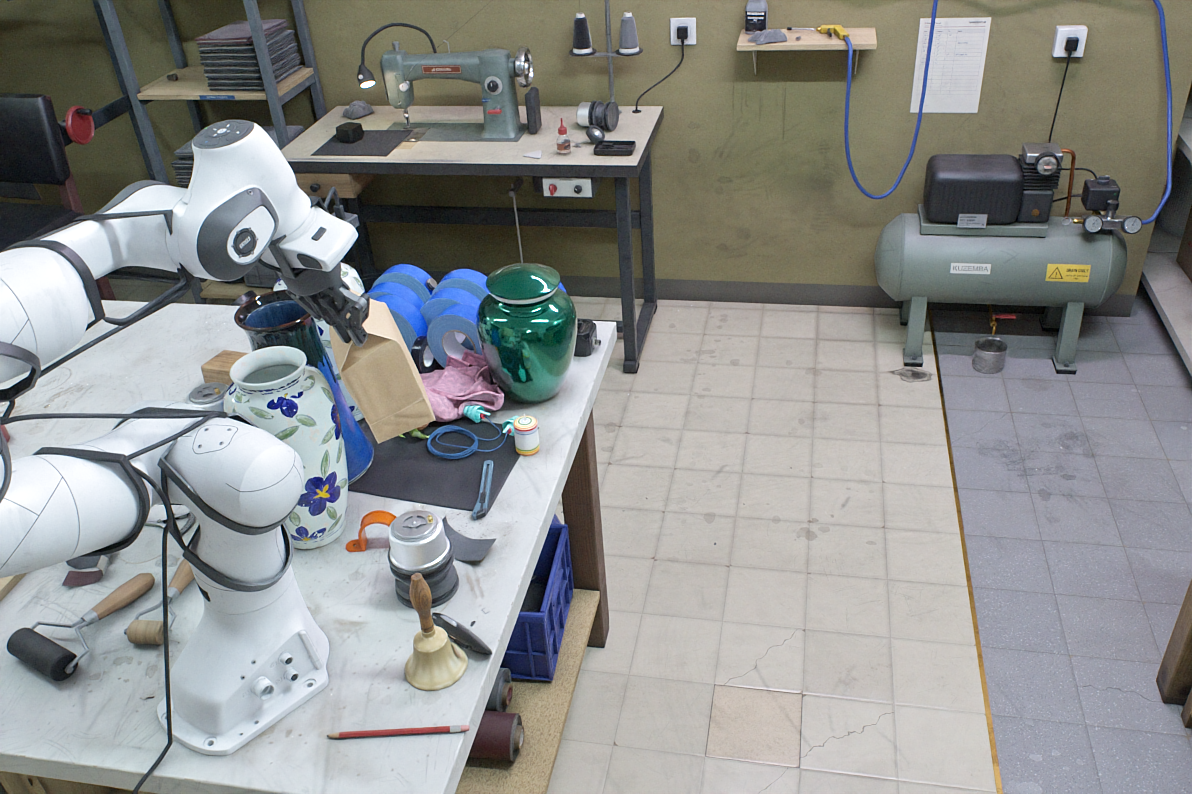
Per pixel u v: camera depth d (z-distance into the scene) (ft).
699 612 8.310
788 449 10.072
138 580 4.802
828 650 7.893
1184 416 10.135
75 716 4.255
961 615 8.112
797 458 9.942
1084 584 8.313
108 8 10.822
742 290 12.543
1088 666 7.613
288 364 4.789
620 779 7.041
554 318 5.634
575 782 7.042
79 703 4.312
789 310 12.405
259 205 3.692
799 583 8.517
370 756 3.999
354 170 10.493
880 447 10.009
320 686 4.281
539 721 6.683
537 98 10.722
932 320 11.993
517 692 6.896
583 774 7.092
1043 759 6.972
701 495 9.557
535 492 5.319
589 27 11.108
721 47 10.961
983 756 7.020
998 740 7.121
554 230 12.572
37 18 12.296
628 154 10.080
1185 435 9.878
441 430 5.785
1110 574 8.389
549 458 5.560
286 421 4.542
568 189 10.205
